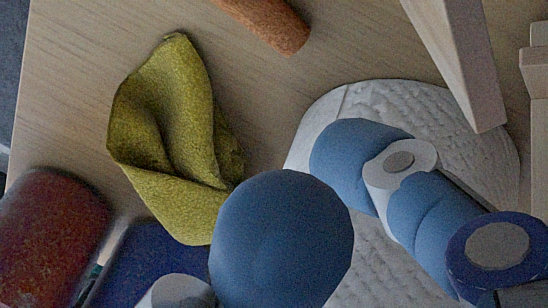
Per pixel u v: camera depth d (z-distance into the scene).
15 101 2.021
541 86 0.257
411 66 0.319
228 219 0.095
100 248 0.486
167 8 0.337
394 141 0.147
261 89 0.360
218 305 0.112
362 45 0.318
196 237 0.389
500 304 0.101
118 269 0.466
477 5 0.137
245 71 0.353
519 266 0.106
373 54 0.320
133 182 0.364
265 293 0.092
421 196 0.128
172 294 0.109
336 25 0.314
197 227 0.379
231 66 0.354
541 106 0.267
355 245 0.265
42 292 0.431
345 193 0.150
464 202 0.123
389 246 0.263
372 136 0.148
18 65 1.889
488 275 0.107
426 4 0.157
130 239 0.483
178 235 0.388
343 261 0.095
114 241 0.536
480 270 0.108
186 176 0.371
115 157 0.358
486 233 0.113
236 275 0.093
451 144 0.302
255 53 0.342
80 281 0.465
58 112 0.429
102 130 0.429
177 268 0.468
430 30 0.168
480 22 0.140
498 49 0.298
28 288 0.425
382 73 0.327
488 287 0.105
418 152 0.140
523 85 0.308
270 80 0.353
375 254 0.261
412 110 0.311
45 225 0.449
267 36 0.306
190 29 0.343
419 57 0.314
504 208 0.305
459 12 0.138
